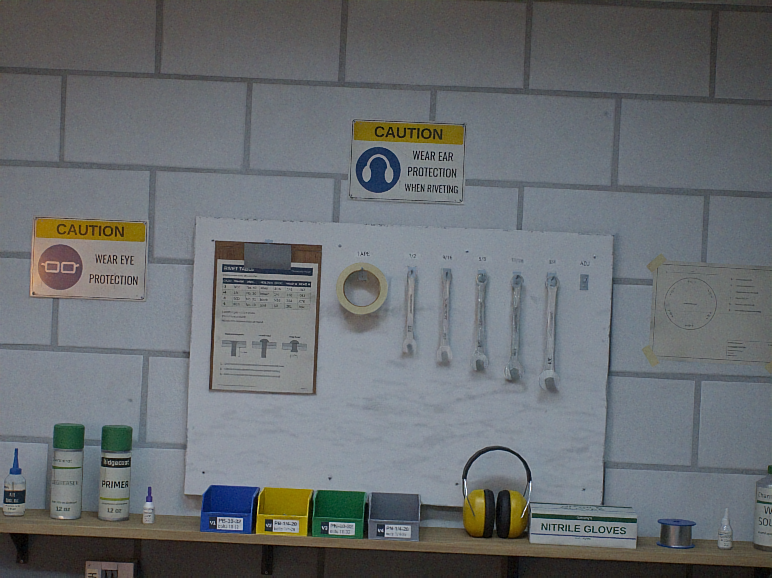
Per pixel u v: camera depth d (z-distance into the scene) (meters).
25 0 3.677
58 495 3.560
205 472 3.656
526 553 3.478
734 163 3.662
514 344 3.613
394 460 3.651
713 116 3.662
